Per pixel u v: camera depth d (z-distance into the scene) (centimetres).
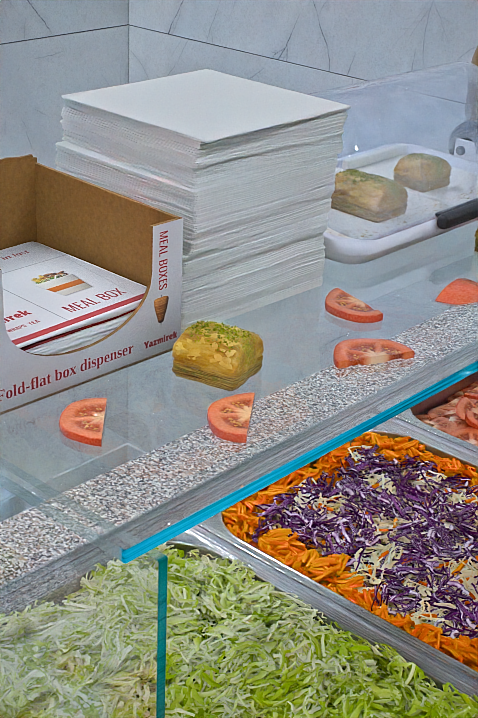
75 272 94.2
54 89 252.2
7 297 89.4
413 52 214.6
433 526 125.2
